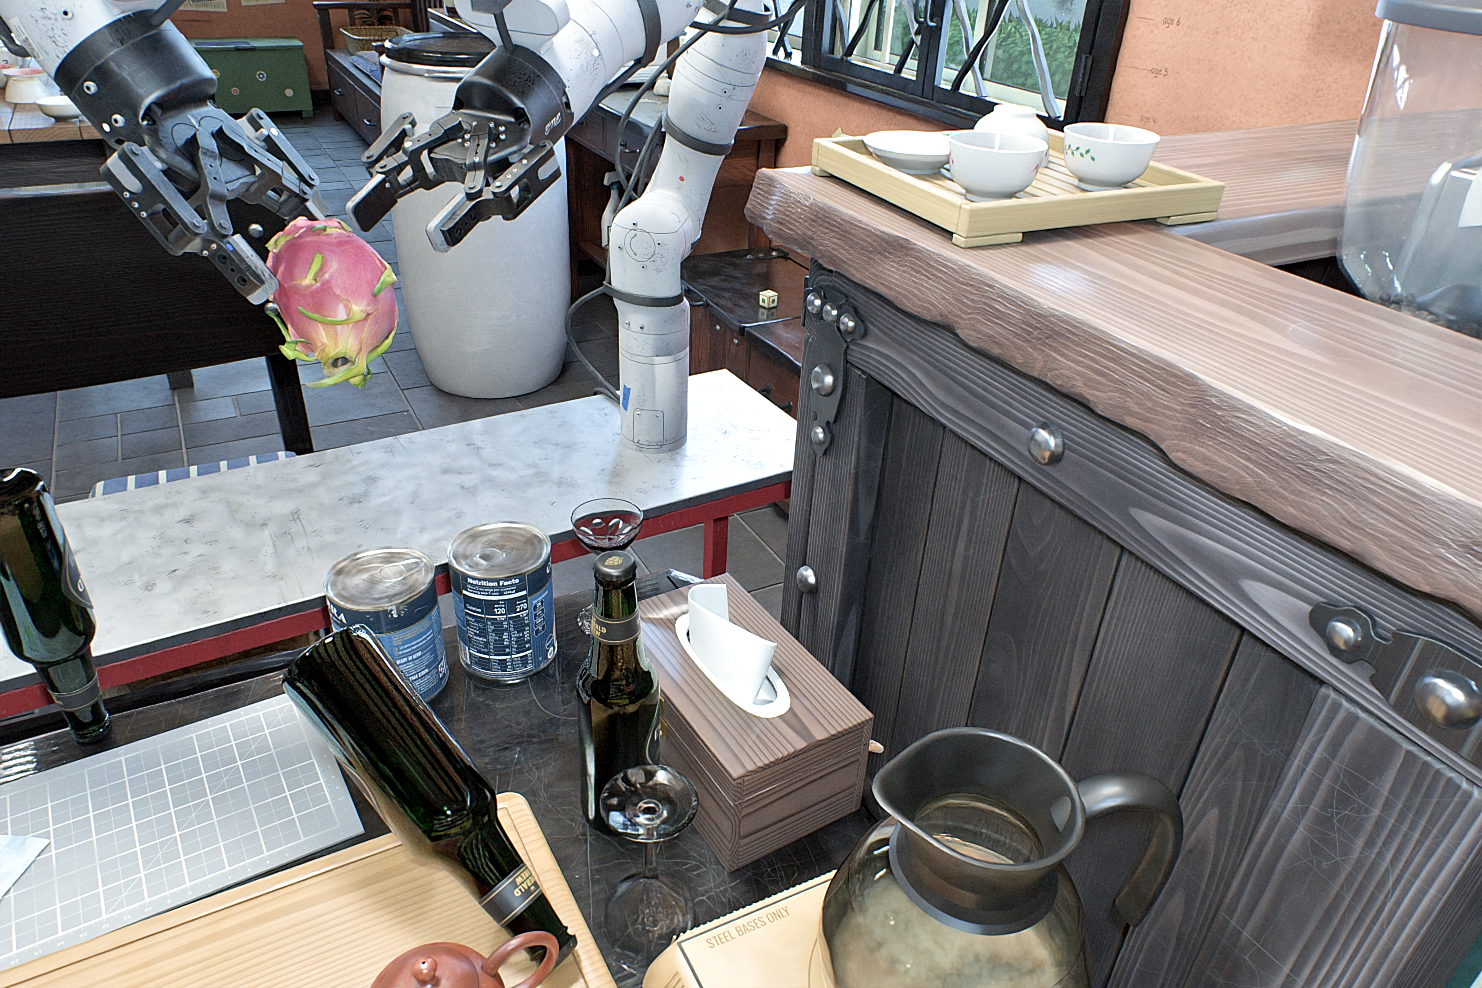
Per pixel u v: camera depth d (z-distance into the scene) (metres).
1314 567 0.466
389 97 2.642
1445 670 0.418
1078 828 0.492
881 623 0.876
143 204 0.571
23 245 1.438
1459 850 0.435
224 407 2.921
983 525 0.724
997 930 0.499
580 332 3.519
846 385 0.786
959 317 0.595
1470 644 0.412
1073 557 0.650
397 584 0.827
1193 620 0.575
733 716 0.728
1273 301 0.551
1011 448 0.632
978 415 0.653
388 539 1.161
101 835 0.731
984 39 2.103
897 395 0.783
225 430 2.804
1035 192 0.680
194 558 1.114
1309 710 0.521
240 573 1.094
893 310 0.710
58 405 2.894
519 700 0.873
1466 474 0.388
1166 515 0.536
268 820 0.749
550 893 0.631
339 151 5.604
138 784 0.773
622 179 1.218
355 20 6.082
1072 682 0.676
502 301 2.849
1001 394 0.629
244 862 0.717
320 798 0.769
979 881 0.482
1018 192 0.642
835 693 0.754
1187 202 0.670
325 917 0.612
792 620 0.954
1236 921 0.554
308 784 0.780
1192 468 0.462
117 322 1.542
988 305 0.570
